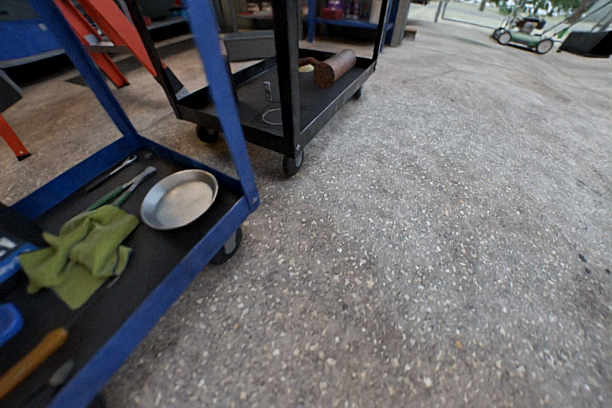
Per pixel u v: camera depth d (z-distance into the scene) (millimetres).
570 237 472
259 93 767
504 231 494
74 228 349
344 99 690
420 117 894
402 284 418
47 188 391
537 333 334
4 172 687
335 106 634
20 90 1328
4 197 595
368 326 368
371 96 1036
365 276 432
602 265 415
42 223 377
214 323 374
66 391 178
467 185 609
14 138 698
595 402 270
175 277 275
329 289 416
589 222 502
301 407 291
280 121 622
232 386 309
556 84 1409
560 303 366
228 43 1366
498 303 379
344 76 890
